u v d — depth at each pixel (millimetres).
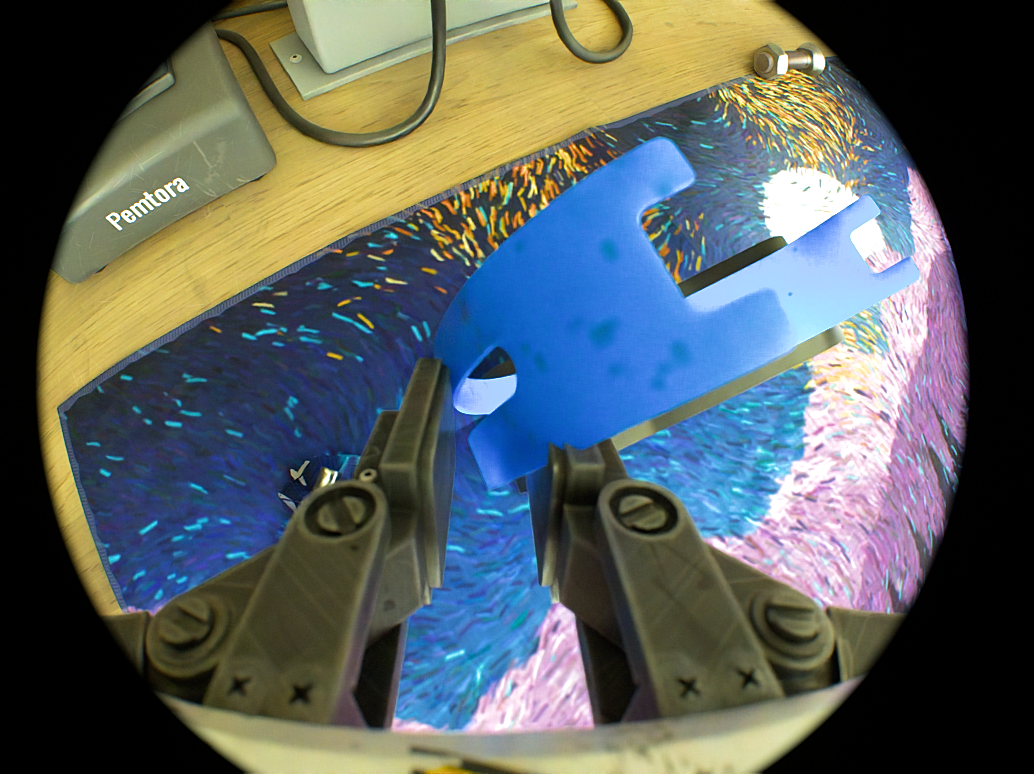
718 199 210
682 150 218
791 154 226
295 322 175
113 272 178
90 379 163
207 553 147
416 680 142
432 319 180
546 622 150
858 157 233
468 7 220
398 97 217
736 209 209
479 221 196
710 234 202
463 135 211
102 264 168
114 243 163
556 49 237
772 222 209
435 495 63
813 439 175
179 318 174
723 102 234
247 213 191
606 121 221
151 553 145
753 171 219
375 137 199
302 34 208
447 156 207
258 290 179
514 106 220
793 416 178
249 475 154
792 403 180
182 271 180
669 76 238
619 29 248
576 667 146
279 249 186
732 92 237
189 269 181
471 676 143
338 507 54
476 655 145
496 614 149
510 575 154
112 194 144
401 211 194
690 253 196
